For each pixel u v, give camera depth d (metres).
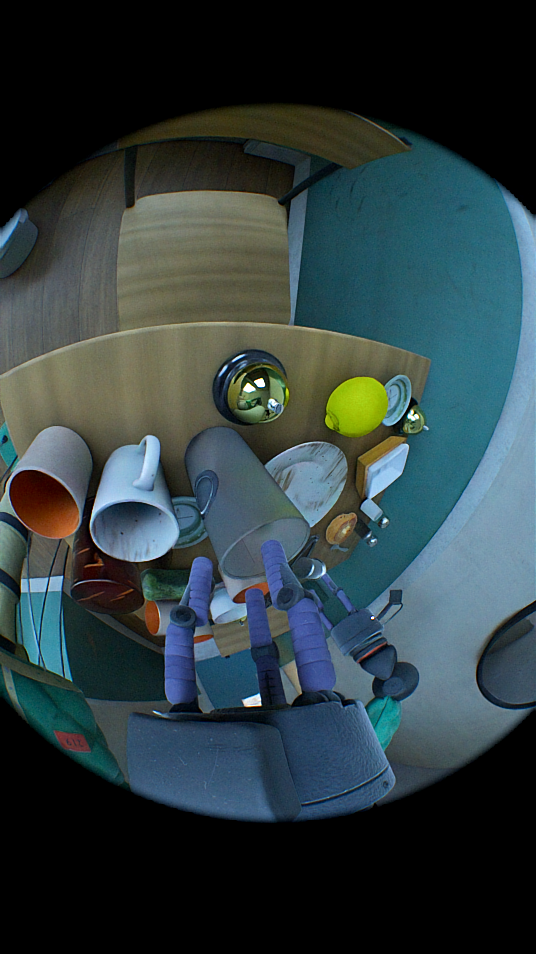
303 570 0.490
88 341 0.133
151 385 0.188
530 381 0.189
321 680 0.051
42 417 0.136
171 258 0.286
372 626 0.270
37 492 0.138
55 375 0.127
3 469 0.512
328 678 0.051
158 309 0.342
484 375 0.286
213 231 0.280
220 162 0.258
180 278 0.323
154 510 0.222
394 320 0.441
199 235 0.275
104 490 0.146
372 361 0.300
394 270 0.372
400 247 0.318
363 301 0.500
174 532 0.184
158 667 1.851
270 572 0.112
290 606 0.085
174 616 0.085
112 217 0.283
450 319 0.310
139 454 0.196
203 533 0.302
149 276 0.289
